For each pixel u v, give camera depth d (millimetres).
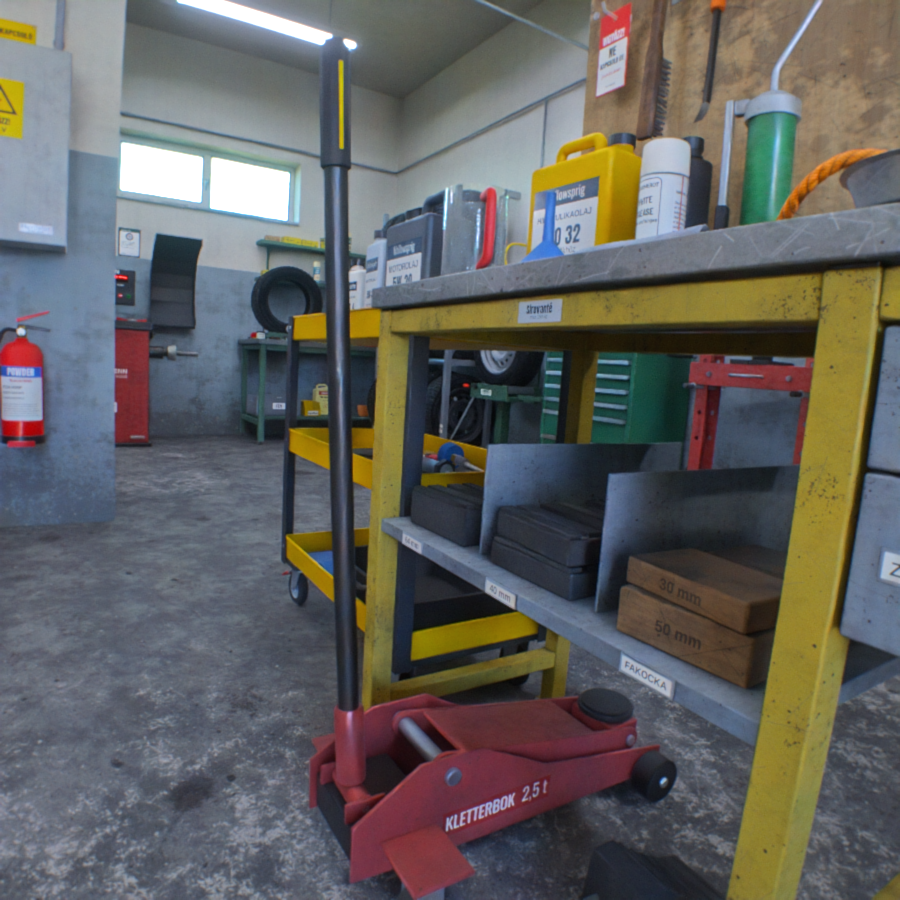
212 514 2833
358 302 1480
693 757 1204
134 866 850
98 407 2513
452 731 950
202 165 5383
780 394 2876
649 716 1351
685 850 950
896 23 731
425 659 1264
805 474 445
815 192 834
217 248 5421
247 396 5522
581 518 811
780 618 462
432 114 5592
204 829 931
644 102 1009
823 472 434
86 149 2348
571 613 693
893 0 732
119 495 3064
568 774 993
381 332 1049
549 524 768
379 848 815
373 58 5271
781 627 461
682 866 894
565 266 644
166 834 914
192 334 5421
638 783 1059
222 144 5305
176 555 2223
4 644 1454
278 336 5300
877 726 1342
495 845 945
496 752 901
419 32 4795
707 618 567
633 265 566
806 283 444
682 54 1013
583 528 758
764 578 599
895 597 393
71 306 2407
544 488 941
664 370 3151
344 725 838
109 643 1513
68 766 1042
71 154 2324
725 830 998
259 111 5421
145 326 4522
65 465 2478
